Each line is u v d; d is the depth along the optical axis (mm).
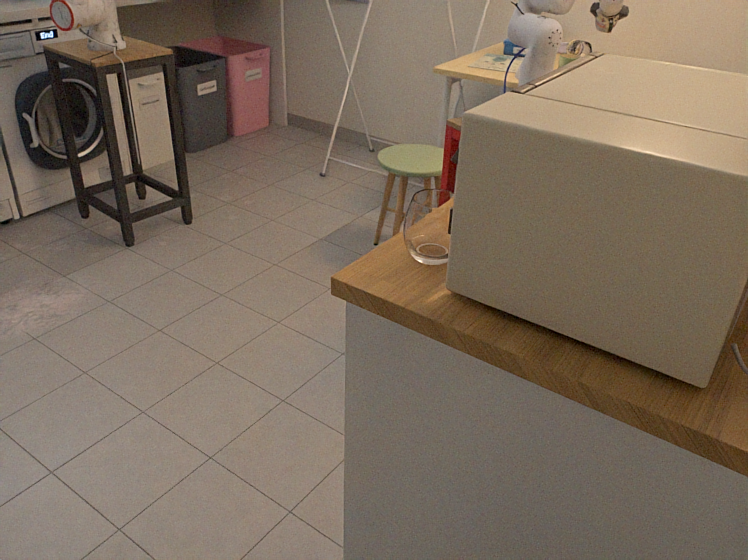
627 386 765
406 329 916
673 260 703
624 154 689
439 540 1065
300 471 1813
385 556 1180
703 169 649
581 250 763
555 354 813
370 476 1109
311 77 4079
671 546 793
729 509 726
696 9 2703
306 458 1854
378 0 3577
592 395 768
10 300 2499
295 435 1929
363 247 2924
